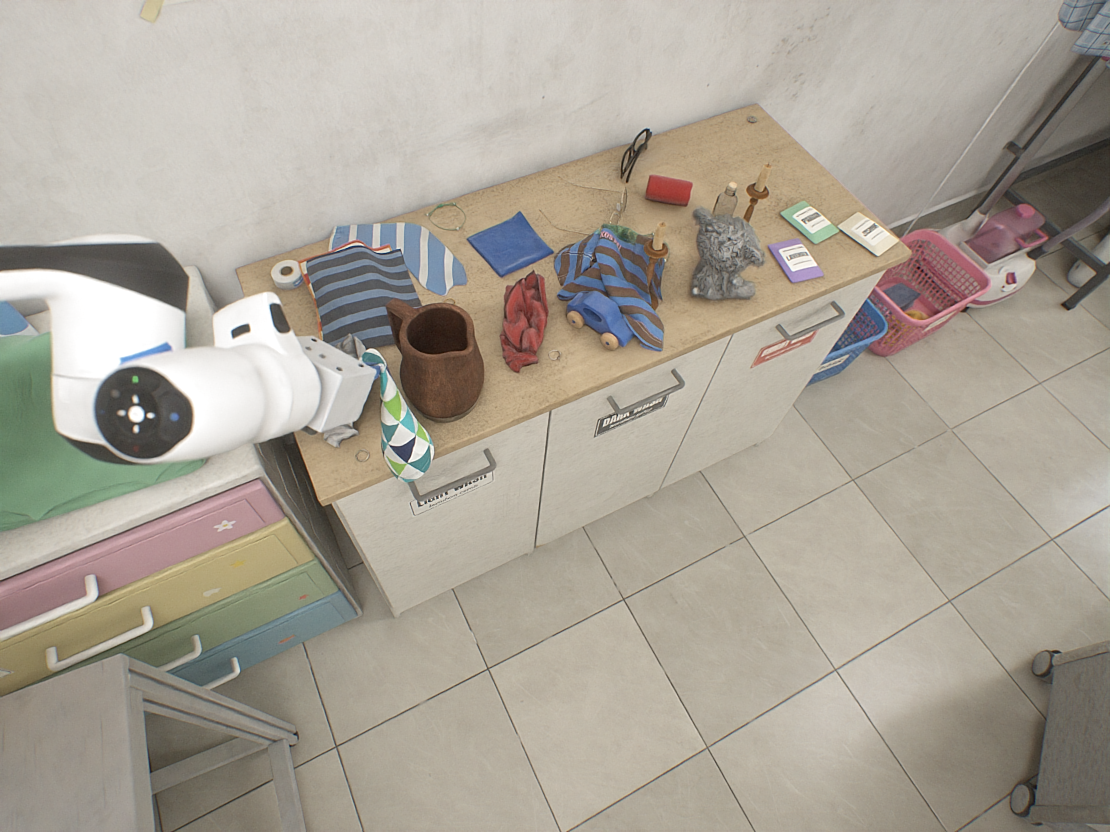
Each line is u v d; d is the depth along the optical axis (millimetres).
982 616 1821
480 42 1130
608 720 1661
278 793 1440
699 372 1347
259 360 575
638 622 1785
